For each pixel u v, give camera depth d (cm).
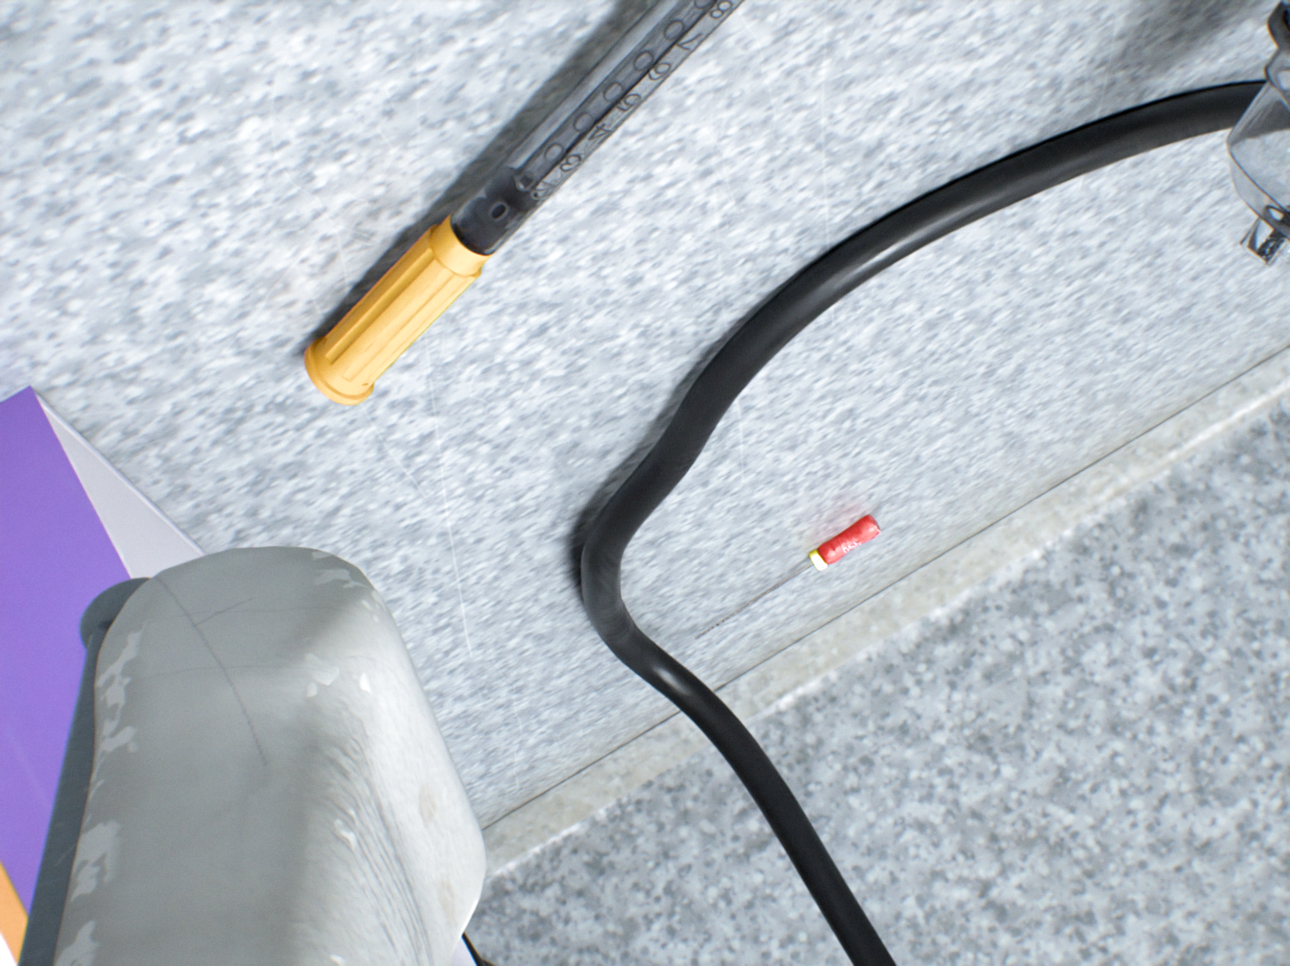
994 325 49.4
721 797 60.2
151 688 13.2
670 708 59.3
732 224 40.6
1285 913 57.9
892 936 59.1
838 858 59.6
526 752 57.0
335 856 12.5
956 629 60.1
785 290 43.2
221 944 12.0
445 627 48.7
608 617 50.0
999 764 59.4
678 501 49.1
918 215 42.8
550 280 39.2
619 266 39.9
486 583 47.9
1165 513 59.8
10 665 33.8
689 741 60.4
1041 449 56.8
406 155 34.3
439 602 47.5
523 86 34.3
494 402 41.8
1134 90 43.7
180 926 12.1
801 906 59.5
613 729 58.6
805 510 52.8
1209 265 52.3
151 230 32.9
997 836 59.1
